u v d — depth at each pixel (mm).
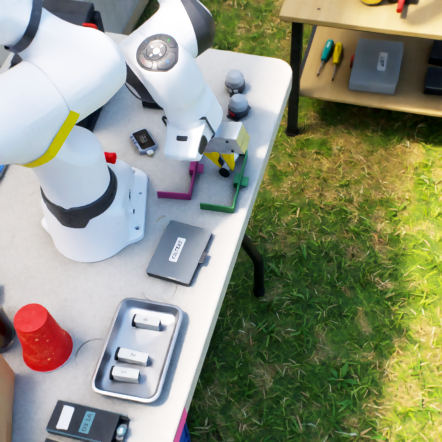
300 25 2044
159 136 1433
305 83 2305
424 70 2308
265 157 1395
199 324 1184
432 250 2118
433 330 1954
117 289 1231
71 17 1384
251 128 1434
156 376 1129
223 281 1231
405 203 2204
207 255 1262
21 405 1120
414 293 2023
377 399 1865
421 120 2417
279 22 2731
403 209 2209
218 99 1485
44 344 1100
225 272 1241
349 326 1987
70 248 1252
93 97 1025
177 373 1136
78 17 1383
